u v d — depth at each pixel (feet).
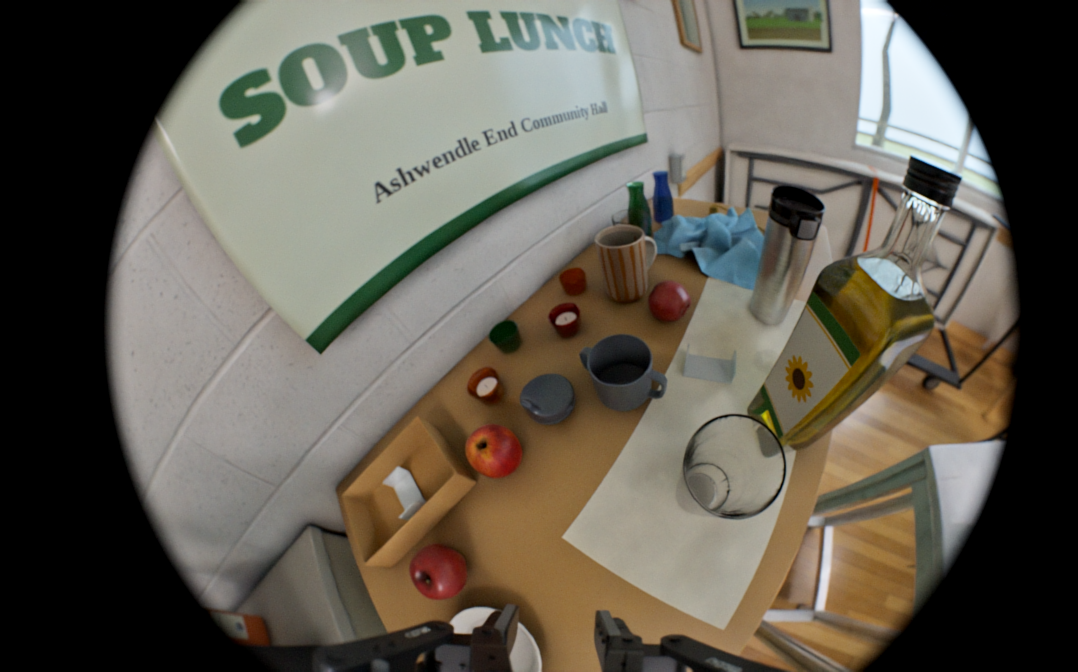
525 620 0.538
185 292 0.346
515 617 0.254
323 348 0.840
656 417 0.997
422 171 0.921
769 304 1.034
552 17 0.914
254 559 0.546
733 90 3.331
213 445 0.474
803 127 2.883
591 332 1.439
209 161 0.264
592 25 1.102
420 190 0.955
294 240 0.633
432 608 0.579
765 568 0.462
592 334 1.426
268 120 0.374
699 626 0.406
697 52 2.508
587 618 0.518
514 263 1.653
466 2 0.602
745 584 0.452
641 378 0.904
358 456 1.168
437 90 0.785
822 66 1.780
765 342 1.058
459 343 1.538
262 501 0.672
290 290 0.675
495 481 0.968
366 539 0.738
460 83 0.836
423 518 0.792
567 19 0.976
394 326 1.187
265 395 0.709
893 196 1.942
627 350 1.140
